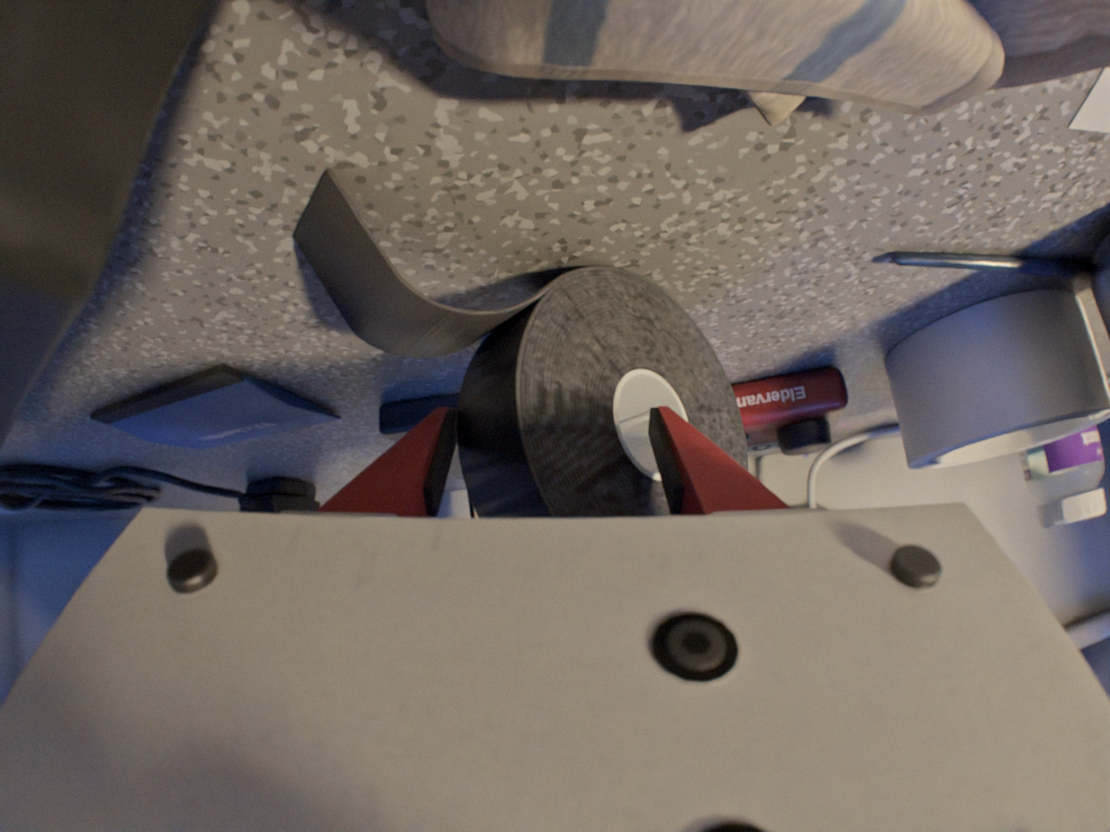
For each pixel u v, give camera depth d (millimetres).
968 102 84
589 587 55
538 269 144
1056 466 225
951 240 135
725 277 154
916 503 403
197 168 90
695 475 102
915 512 64
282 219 110
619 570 57
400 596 54
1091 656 357
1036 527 378
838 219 127
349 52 73
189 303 136
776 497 94
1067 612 353
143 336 149
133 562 55
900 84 67
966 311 178
